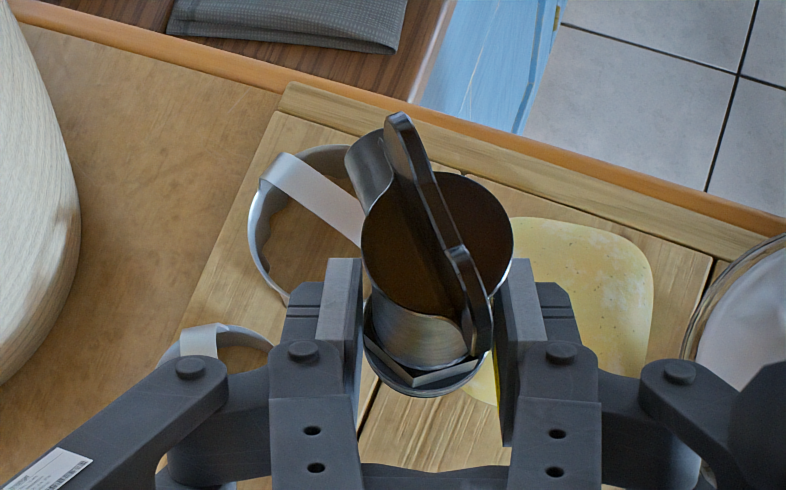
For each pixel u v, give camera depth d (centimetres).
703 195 41.2
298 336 19.8
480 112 88.5
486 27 70.3
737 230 38.6
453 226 16.3
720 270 38.3
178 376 17.8
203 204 45.3
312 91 43.4
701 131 132.1
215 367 18.0
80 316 45.1
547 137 136.0
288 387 17.3
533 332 18.5
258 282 41.8
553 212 40.2
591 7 139.4
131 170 46.4
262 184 38.6
